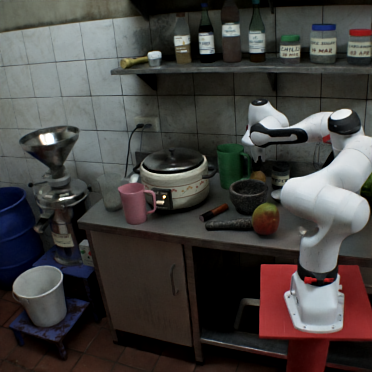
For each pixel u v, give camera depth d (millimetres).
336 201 988
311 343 1208
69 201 2040
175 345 2058
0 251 2399
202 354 1893
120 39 1948
